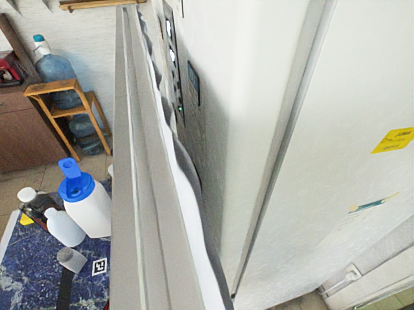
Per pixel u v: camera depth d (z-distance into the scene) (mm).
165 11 434
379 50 188
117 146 165
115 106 206
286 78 182
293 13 145
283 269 675
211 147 311
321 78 191
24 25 1694
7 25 1614
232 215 326
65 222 673
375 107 242
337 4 150
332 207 421
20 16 1651
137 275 101
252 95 183
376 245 904
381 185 414
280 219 389
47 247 746
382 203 491
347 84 205
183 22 309
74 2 1672
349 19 160
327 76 192
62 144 2080
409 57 204
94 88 2171
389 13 166
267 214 358
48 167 2229
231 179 265
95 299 632
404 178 423
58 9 1686
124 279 100
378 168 357
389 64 203
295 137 238
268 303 1126
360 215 507
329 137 257
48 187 2044
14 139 1871
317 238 542
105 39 1911
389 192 456
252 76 171
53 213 644
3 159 1969
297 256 612
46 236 774
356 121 250
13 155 1970
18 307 625
